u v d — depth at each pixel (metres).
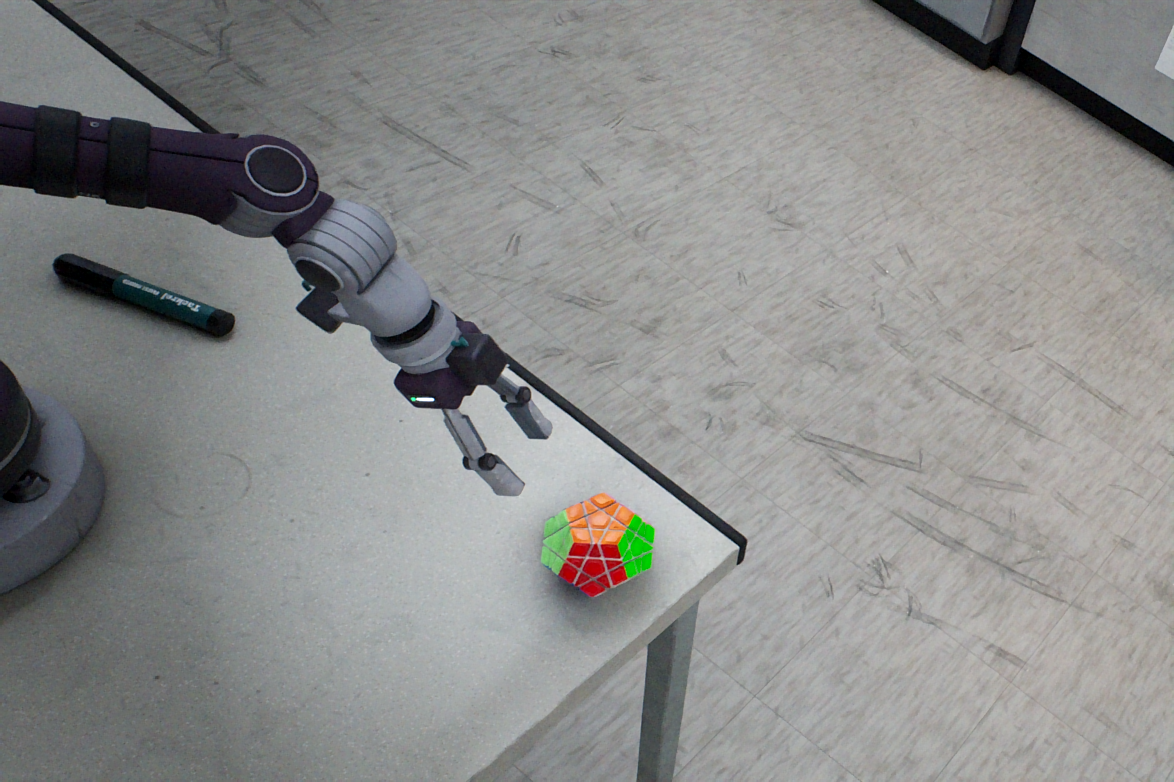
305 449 0.871
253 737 0.728
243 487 0.837
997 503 2.130
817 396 2.178
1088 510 2.183
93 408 0.844
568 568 0.814
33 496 0.741
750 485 1.998
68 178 0.516
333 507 0.846
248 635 0.769
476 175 2.308
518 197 2.301
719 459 2.015
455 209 2.230
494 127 2.417
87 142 0.517
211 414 0.868
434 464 0.894
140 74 1.078
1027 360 2.412
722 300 2.273
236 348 0.912
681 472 1.974
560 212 2.306
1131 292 2.668
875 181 2.668
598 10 2.803
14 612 0.736
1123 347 2.529
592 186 2.383
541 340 2.077
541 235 2.250
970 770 1.763
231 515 0.820
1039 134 3.000
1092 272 2.675
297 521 0.831
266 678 0.754
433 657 0.794
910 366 2.302
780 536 1.946
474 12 2.657
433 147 2.325
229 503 0.826
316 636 0.781
